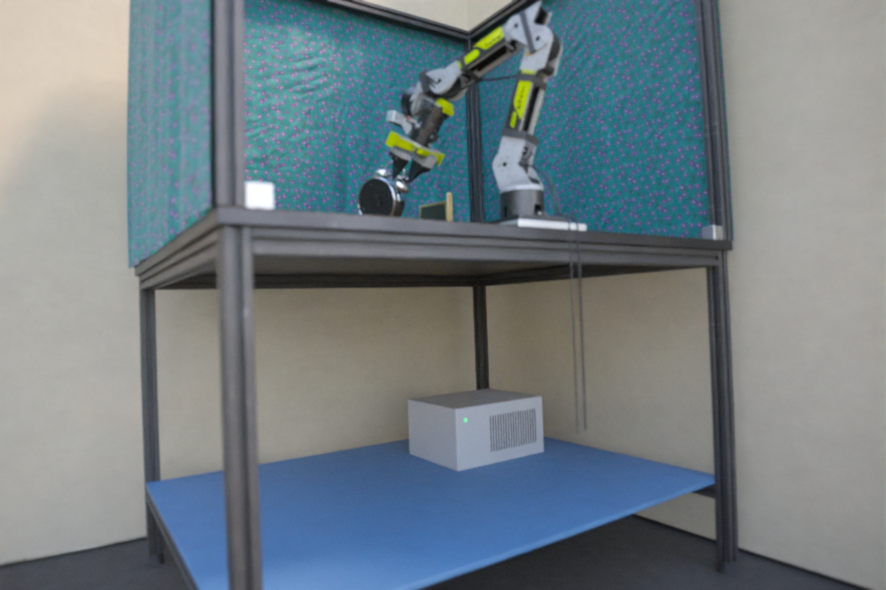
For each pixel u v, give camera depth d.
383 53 2.189
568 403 2.144
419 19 2.232
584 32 1.906
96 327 1.788
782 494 1.486
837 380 1.375
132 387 1.836
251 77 1.913
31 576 1.558
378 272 1.875
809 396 1.430
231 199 0.798
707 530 1.669
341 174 2.080
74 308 1.757
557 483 1.508
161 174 1.118
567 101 1.986
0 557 1.618
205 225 0.841
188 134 0.859
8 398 1.652
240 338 0.807
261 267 1.517
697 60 1.568
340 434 2.217
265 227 0.825
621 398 1.936
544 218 1.161
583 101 1.917
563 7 1.992
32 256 1.702
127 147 1.674
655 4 1.675
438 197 2.298
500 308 2.476
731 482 1.467
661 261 1.330
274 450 2.076
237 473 0.786
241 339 0.807
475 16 2.597
